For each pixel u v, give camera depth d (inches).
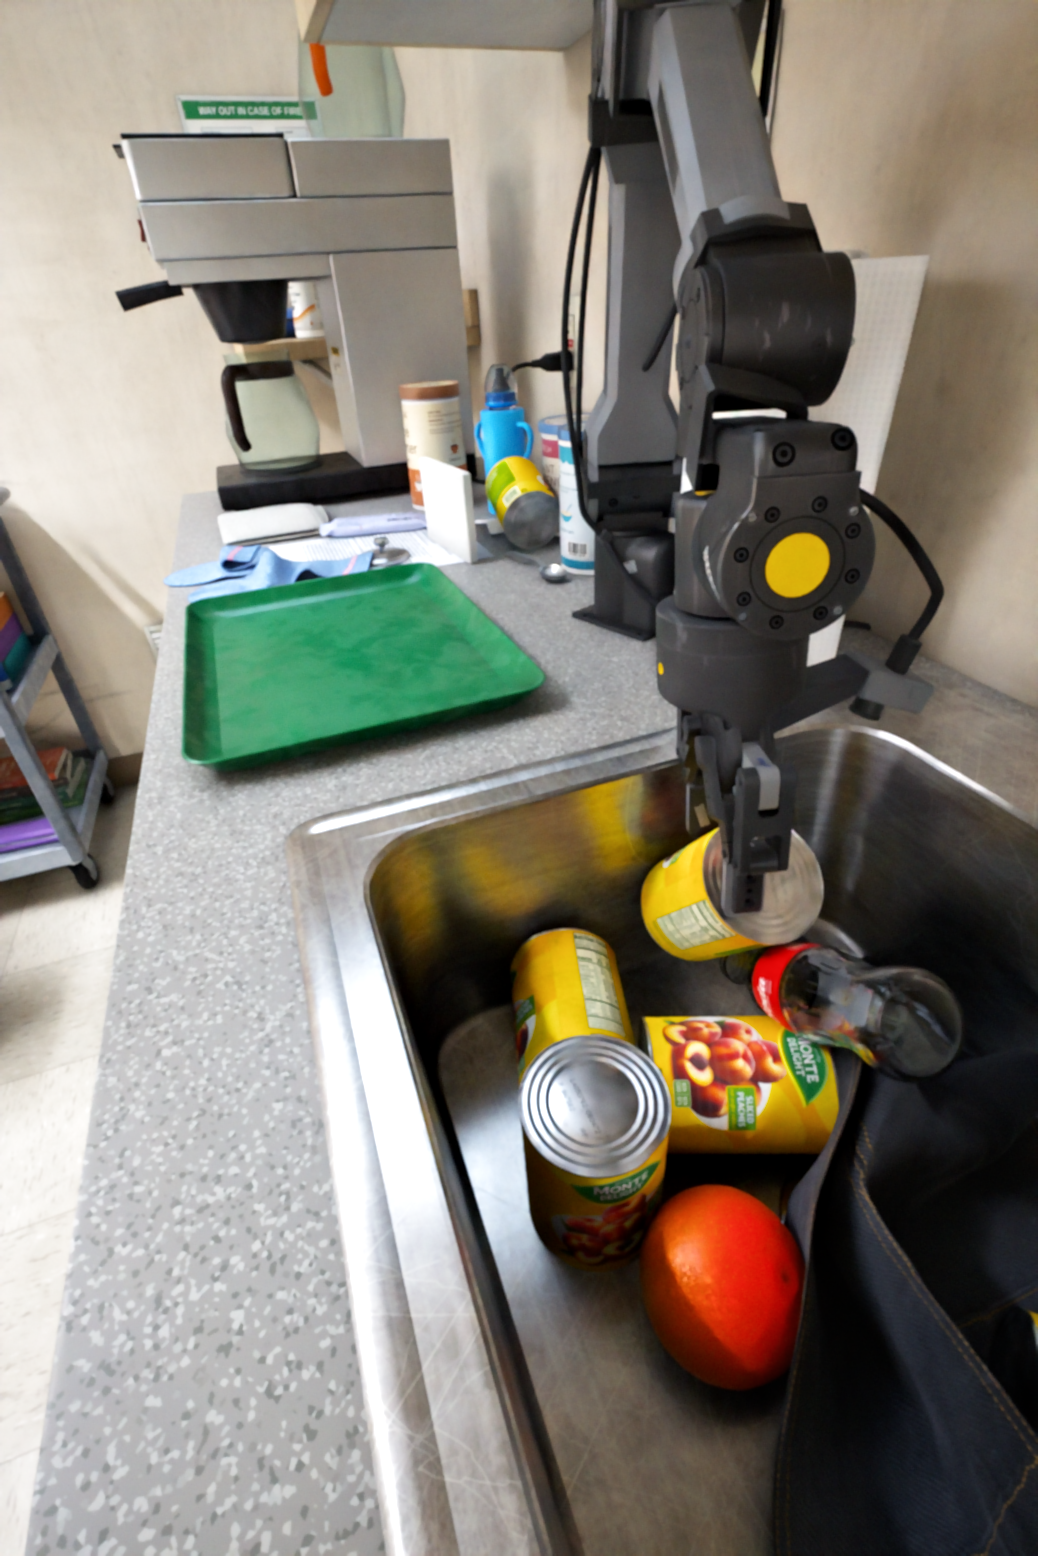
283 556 37.15
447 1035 19.85
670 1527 11.79
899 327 17.03
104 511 71.22
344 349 42.49
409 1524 7.19
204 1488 7.62
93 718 81.01
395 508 44.74
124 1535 7.36
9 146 56.52
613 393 22.28
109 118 57.63
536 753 19.59
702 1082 15.46
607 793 18.43
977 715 19.73
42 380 64.46
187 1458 7.83
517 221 43.93
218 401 69.86
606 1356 13.74
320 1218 9.83
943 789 17.91
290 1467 7.72
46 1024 57.06
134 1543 7.30
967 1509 11.37
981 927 17.59
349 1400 8.16
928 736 18.98
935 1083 16.28
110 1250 9.64
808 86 22.29
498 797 17.79
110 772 84.68
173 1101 11.44
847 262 10.68
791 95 22.96
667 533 24.83
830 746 20.11
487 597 30.21
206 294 40.73
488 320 52.37
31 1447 35.41
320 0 27.27
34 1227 44.13
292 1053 12.05
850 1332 13.67
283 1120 11.06
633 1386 13.34
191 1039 12.41
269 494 44.93
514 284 46.55
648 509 24.53
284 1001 12.98
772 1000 15.50
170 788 19.18
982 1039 18.15
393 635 26.88
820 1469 11.52
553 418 36.36
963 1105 15.38
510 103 41.14
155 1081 11.76
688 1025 16.55
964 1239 14.91
